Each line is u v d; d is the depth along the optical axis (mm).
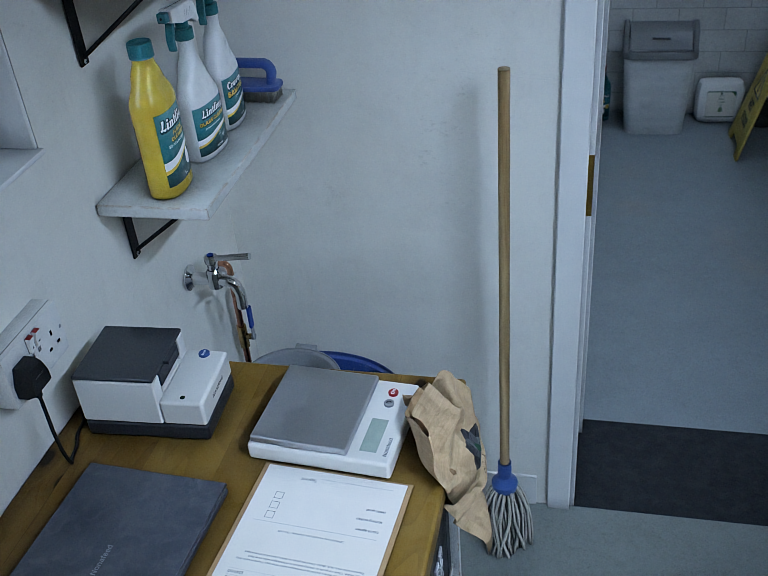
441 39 1741
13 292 1303
